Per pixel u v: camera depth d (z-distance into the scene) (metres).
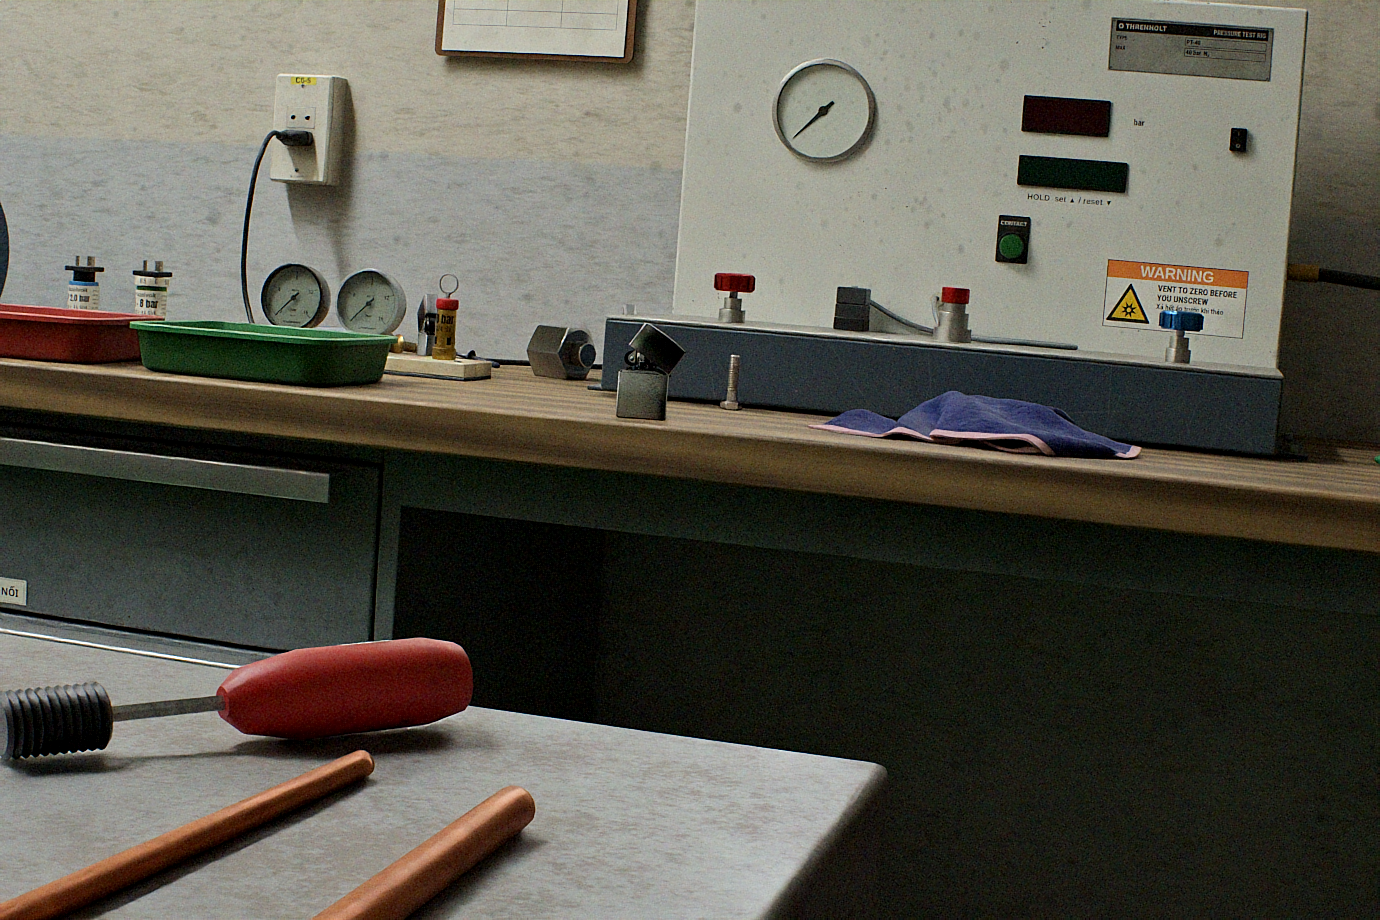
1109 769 2.054
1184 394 1.611
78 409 1.609
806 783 0.475
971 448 1.484
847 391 1.688
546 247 2.172
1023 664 2.070
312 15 2.224
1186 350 1.691
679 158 2.123
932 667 2.096
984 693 2.084
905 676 2.105
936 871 2.114
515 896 0.374
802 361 1.696
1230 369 1.637
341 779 0.433
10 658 0.537
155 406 1.589
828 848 0.428
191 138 2.279
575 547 2.053
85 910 0.344
